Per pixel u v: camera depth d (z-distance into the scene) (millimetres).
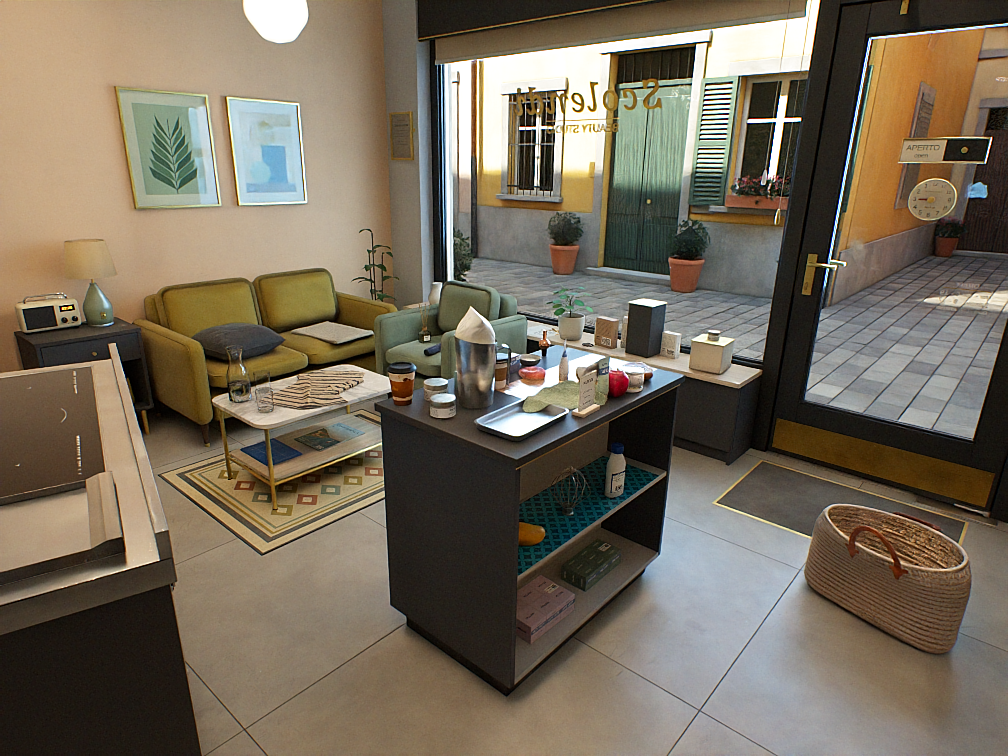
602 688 1868
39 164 3162
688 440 3443
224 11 3646
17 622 853
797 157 2999
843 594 2184
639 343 3523
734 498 2954
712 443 3318
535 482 2082
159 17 3409
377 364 3880
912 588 1959
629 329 3549
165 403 3519
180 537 2581
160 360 3401
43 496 1094
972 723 1770
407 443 1805
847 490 3047
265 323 3979
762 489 3042
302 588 2284
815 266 3013
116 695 960
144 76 3419
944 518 2814
